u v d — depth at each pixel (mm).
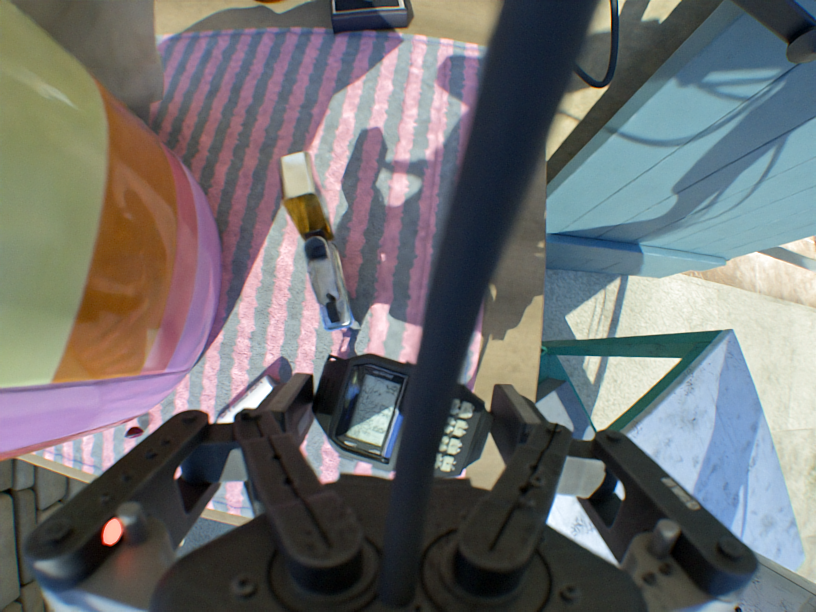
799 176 347
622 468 77
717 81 234
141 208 94
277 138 189
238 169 186
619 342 540
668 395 310
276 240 184
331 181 190
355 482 72
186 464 81
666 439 304
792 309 1212
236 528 53
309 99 194
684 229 624
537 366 193
